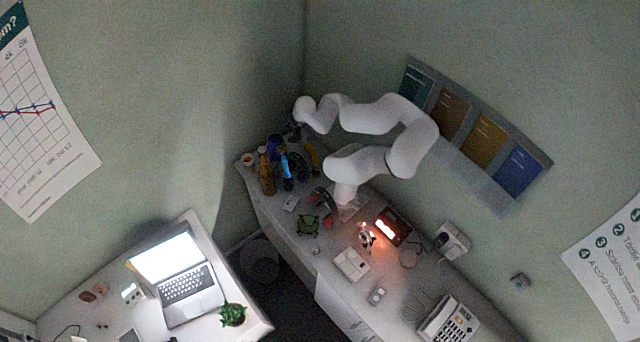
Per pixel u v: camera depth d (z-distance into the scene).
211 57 0.751
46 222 0.522
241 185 1.369
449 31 0.500
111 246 0.887
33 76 0.276
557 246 0.489
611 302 0.308
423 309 0.827
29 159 0.375
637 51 0.119
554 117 0.384
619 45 0.157
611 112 0.243
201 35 0.663
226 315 0.739
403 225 0.952
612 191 0.293
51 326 0.574
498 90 0.482
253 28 0.779
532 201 0.528
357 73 0.851
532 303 0.629
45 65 0.298
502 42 0.405
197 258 0.968
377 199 1.120
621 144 0.241
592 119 0.295
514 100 0.458
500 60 0.435
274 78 1.025
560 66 0.314
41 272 0.547
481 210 0.705
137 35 0.500
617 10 0.117
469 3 0.409
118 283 0.871
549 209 0.485
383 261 0.945
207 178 1.142
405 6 0.549
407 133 0.594
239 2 0.663
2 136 0.241
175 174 0.976
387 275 0.910
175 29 0.582
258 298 1.604
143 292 0.878
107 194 0.742
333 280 0.889
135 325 0.772
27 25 0.169
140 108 0.670
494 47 0.429
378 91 0.822
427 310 0.824
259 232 1.877
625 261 0.266
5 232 0.326
